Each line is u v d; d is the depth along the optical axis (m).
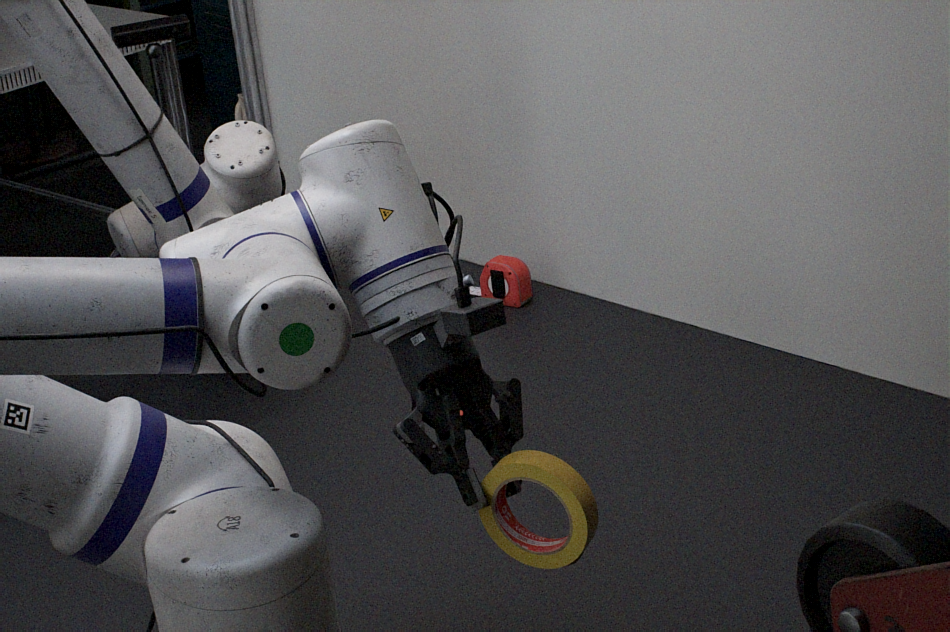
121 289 1.582
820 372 2.519
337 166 1.767
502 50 2.816
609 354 2.646
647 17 2.576
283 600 1.637
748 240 2.573
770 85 2.455
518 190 2.893
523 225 2.912
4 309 1.551
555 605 2.047
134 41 3.097
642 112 2.642
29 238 5.798
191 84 7.230
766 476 2.267
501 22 2.797
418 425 1.751
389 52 3.016
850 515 0.917
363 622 2.057
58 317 1.563
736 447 2.345
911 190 2.343
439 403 1.768
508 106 2.847
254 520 1.684
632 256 2.754
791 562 2.078
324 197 1.766
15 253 5.682
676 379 2.546
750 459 2.311
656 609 2.018
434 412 1.763
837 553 0.926
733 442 2.358
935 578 0.863
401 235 1.758
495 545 2.182
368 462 2.414
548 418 2.477
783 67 2.429
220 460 1.816
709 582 2.058
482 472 2.355
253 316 1.596
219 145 2.675
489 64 2.847
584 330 2.733
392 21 2.984
